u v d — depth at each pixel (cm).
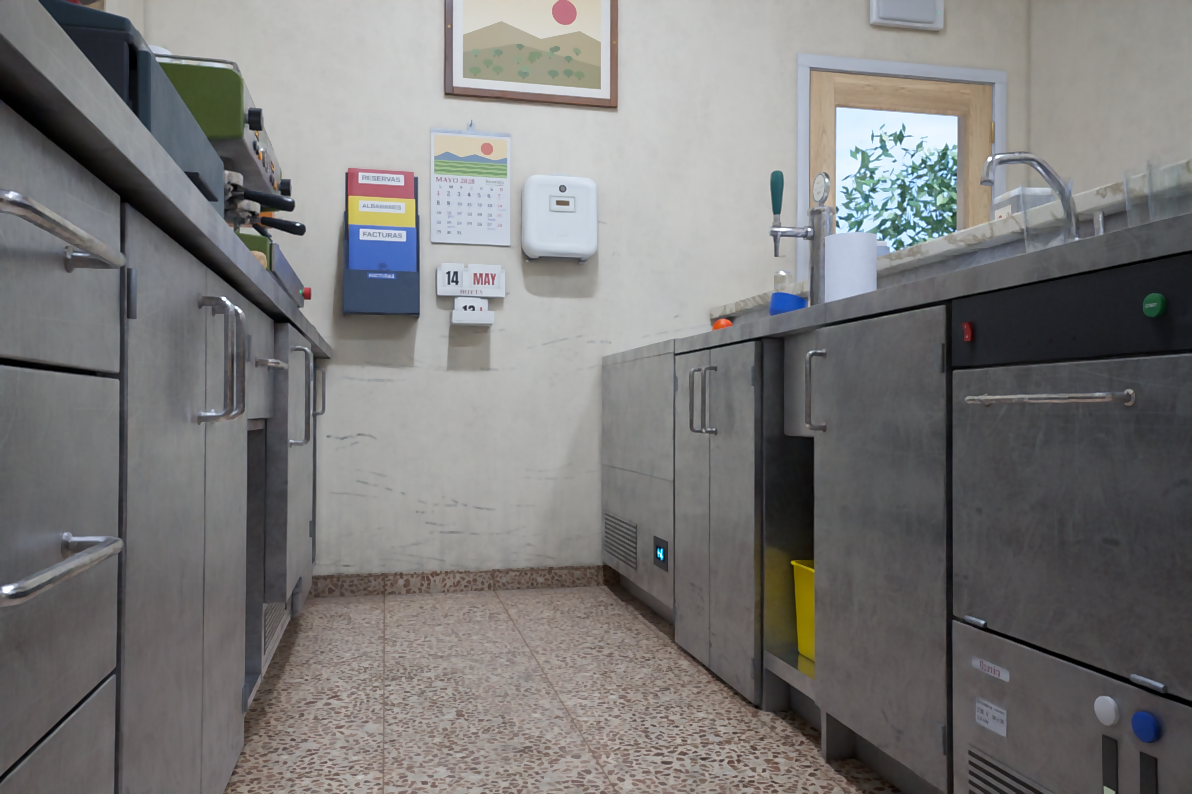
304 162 340.8
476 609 319.9
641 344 368.6
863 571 164.2
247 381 155.8
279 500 193.7
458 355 352.6
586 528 363.2
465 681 234.8
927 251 224.1
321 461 341.3
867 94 391.4
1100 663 110.7
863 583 164.2
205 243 110.5
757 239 379.9
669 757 183.8
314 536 337.7
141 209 92.2
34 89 58.1
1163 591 101.9
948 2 399.8
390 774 175.1
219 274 135.5
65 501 67.6
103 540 67.7
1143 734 103.7
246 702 153.2
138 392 86.3
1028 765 122.9
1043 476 120.1
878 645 159.2
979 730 132.8
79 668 71.1
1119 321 108.0
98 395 75.1
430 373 350.3
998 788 128.7
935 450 143.0
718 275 376.0
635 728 200.4
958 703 137.6
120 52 84.4
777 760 182.6
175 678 102.7
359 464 344.3
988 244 207.2
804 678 191.7
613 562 342.8
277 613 218.0
